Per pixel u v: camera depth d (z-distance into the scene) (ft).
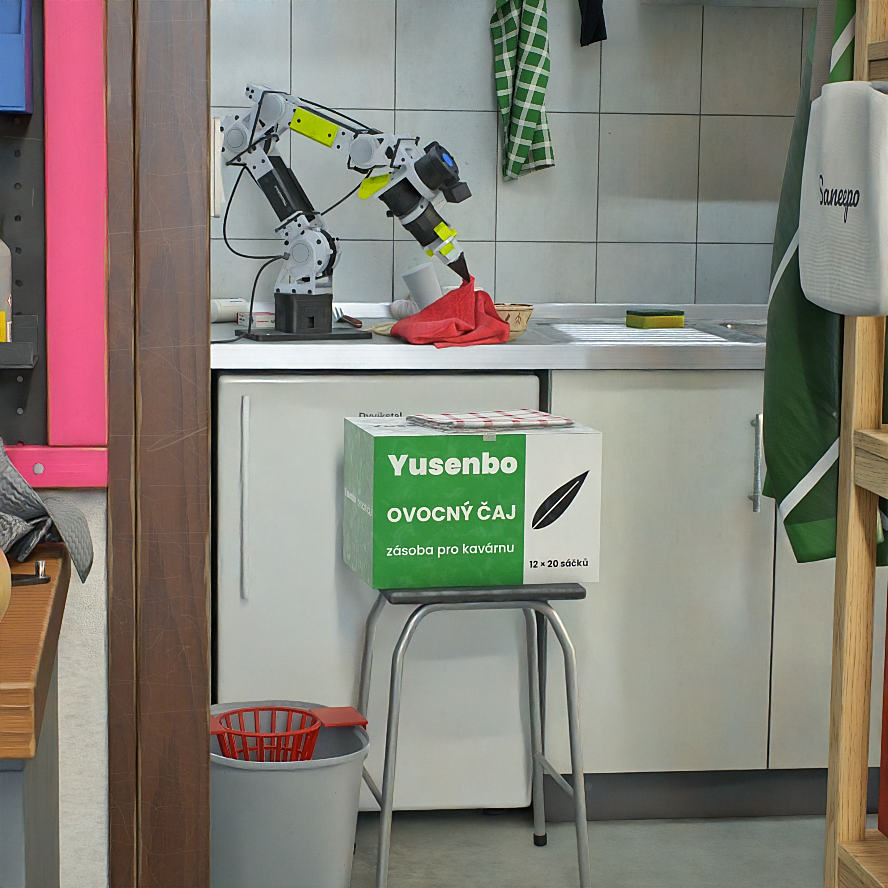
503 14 13.744
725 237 14.267
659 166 14.152
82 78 5.528
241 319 13.274
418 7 13.827
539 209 14.088
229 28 13.695
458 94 13.929
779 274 8.347
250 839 10.831
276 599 12.236
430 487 10.999
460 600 10.999
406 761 12.450
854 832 8.192
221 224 13.842
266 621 12.244
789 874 11.888
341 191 13.912
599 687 12.495
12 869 4.243
